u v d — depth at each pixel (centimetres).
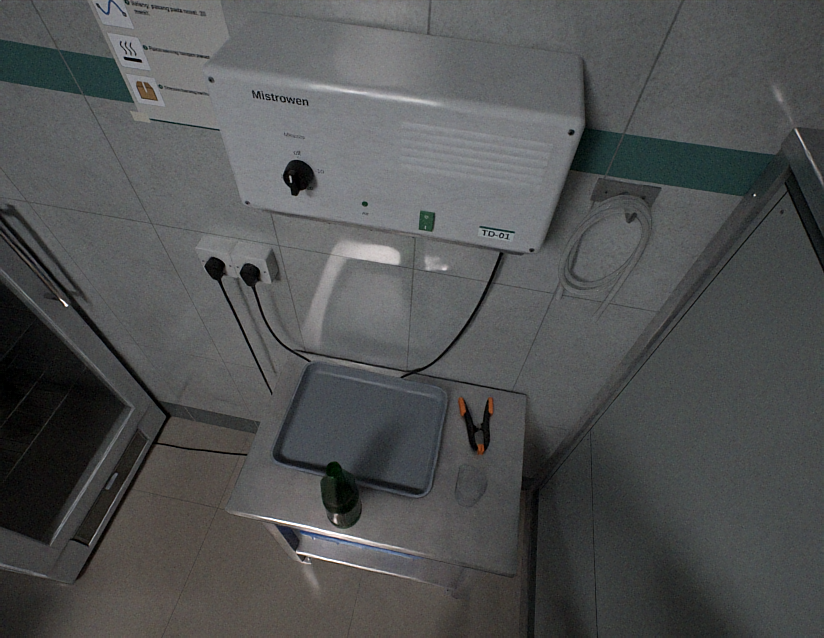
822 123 64.8
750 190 73.3
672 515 81.1
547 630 137.0
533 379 128.3
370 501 114.4
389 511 113.2
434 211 67.4
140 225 109.5
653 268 90.1
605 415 121.4
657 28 59.7
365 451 121.4
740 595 61.9
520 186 61.1
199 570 172.6
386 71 57.9
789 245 64.2
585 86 66.7
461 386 134.0
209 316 135.2
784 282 63.8
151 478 191.0
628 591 92.1
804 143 63.1
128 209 105.9
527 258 94.4
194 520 182.4
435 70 58.6
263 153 65.2
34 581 169.1
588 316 104.3
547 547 151.6
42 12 74.0
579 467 134.5
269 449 120.9
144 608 165.3
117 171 97.3
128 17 71.7
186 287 125.9
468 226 68.4
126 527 180.1
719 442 71.6
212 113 81.9
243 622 163.9
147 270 123.2
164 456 196.5
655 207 79.7
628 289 95.6
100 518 173.6
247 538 179.4
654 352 99.4
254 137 63.4
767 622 57.0
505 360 123.8
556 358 118.7
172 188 98.1
